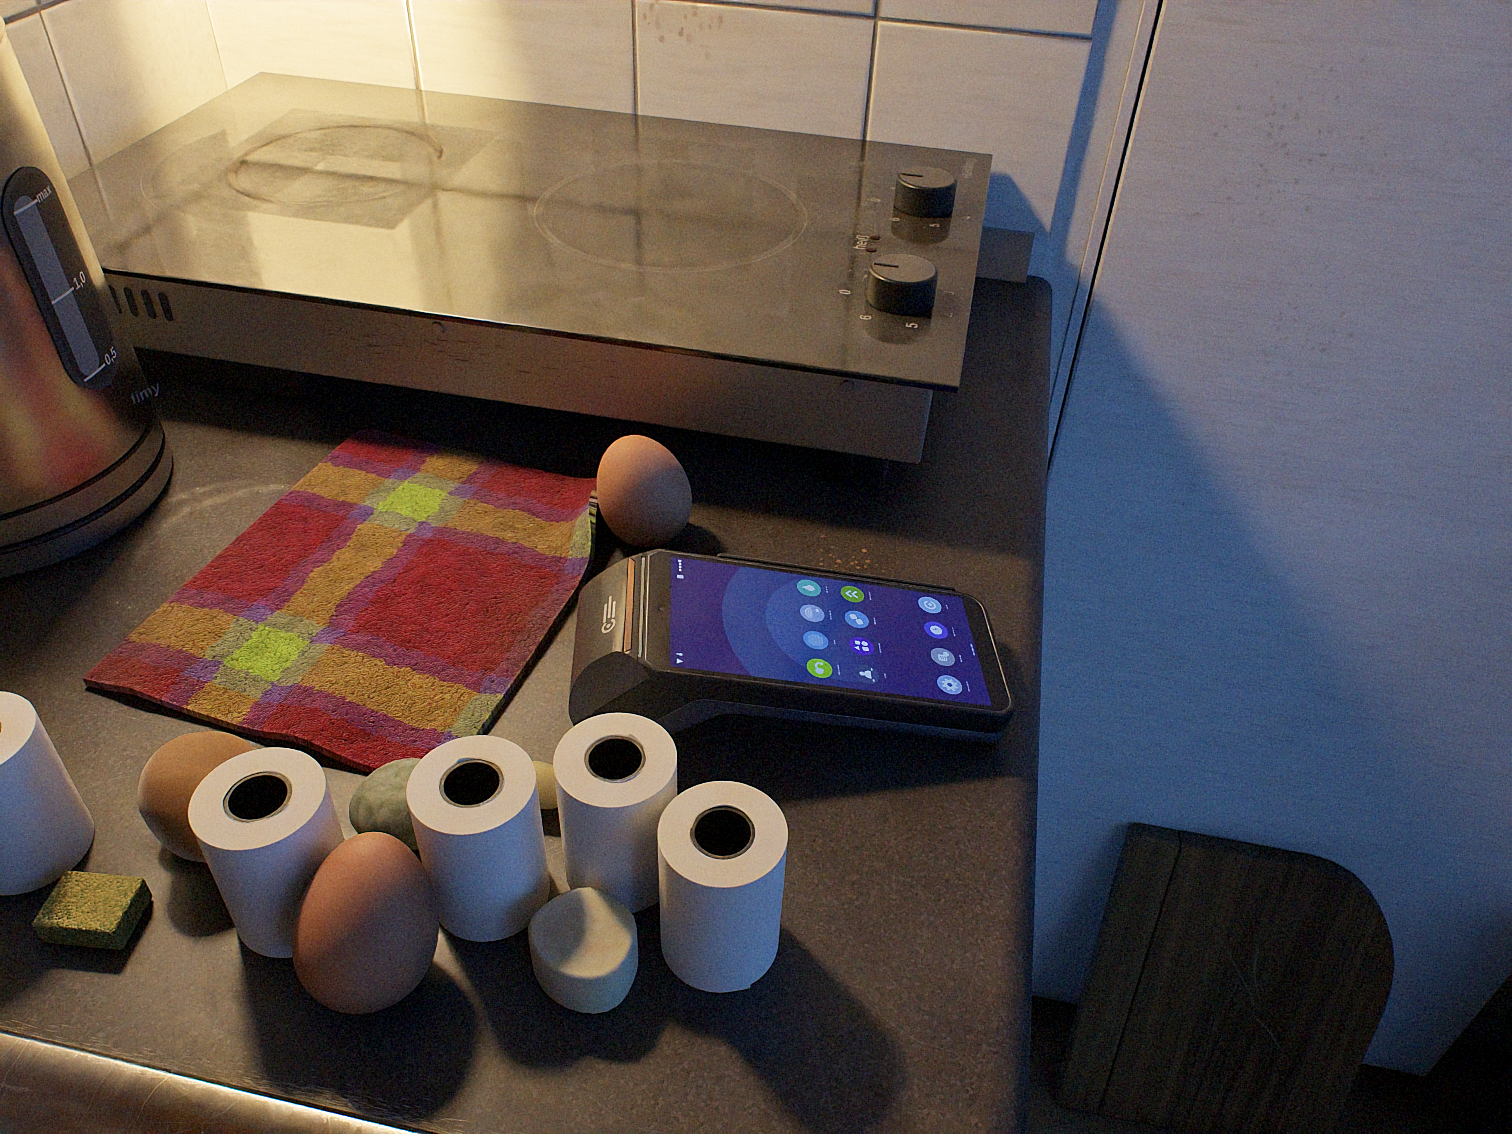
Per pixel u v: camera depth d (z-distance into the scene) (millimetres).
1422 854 1048
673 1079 348
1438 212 706
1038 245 765
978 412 644
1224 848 1071
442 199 641
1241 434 825
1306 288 751
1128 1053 1184
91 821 407
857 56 714
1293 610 910
